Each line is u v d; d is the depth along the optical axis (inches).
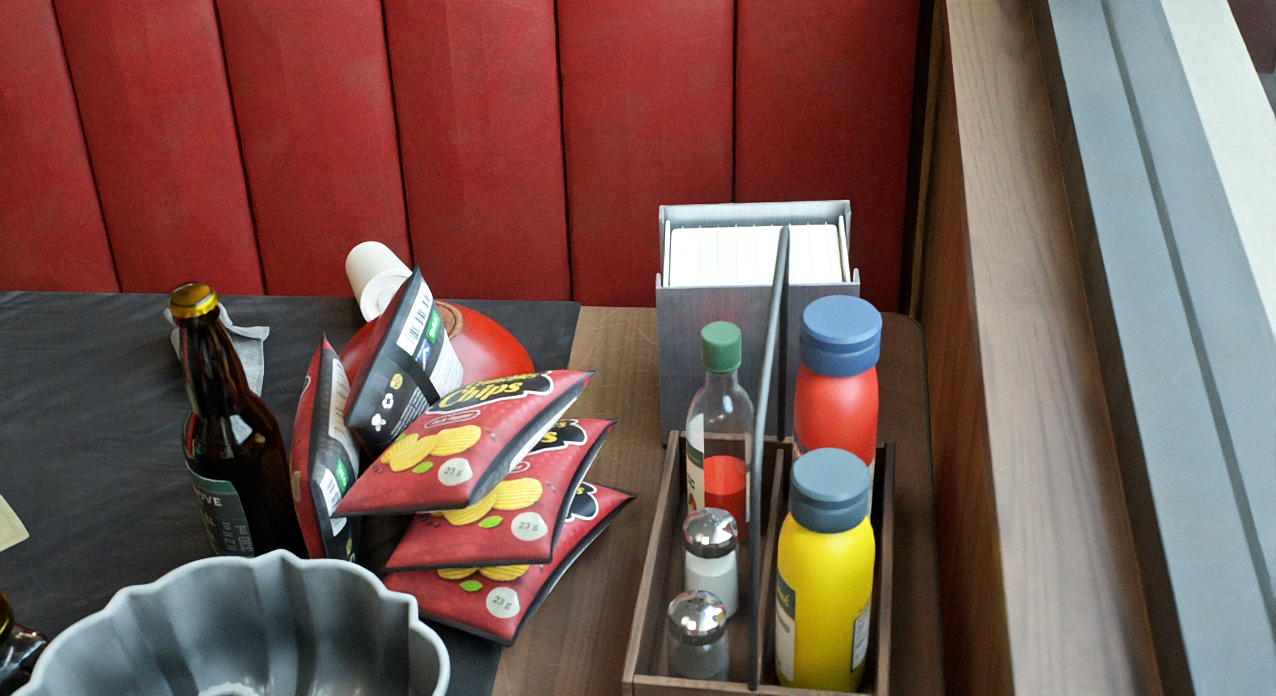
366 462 46.52
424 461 38.20
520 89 64.08
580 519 41.51
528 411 39.35
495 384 41.11
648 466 45.36
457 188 66.85
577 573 42.23
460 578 40.07
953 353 54.87
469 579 39.95
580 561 42.58
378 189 67.87
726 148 64.57
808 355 36.50
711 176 65.10
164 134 67.63
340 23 63.71
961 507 50.03
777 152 63.75
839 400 36.44
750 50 61.97
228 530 41.29
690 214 45.27
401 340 39.98
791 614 35.81
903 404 46.56
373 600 37.36
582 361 49.51
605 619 40.84
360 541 43.88
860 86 61.64
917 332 49.22
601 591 41.64
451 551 38.76
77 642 36.94
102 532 45.08
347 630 38.74
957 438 52.23
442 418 40.09
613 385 48.43
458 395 41.42
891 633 39.64
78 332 53.07
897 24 60.40
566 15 62.43
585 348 50.03
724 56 62.39
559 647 40.22
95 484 46.78
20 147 69.15
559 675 39.49
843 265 43.20
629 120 63.88
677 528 42.80
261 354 50.75
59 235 71.46
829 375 36.44
